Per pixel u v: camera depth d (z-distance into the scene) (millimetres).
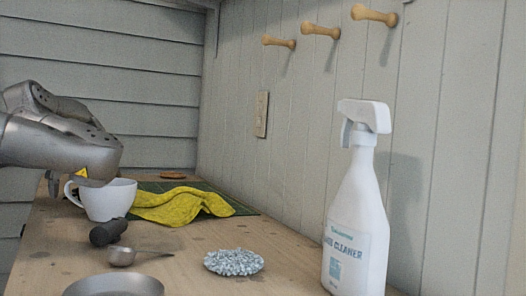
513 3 477
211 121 1439
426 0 594
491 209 490
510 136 474
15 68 1307
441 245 552
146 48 1473
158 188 1216
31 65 1326
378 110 532
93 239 679
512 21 478
